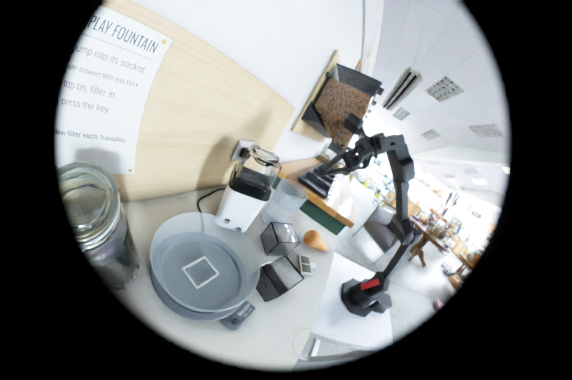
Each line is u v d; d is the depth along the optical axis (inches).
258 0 9.27
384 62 103.70
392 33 61.62
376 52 92.39
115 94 4.52
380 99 201.09
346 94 28.40
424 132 171.10
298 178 34.06
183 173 13.03
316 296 8.84
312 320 5.90
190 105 10.31
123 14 2.26
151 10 3.61
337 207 28.58
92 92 2.91
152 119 7.88
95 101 3.32
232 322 3.86
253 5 9.37
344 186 50.40
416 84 45.03
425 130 165.14
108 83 3.76
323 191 33.65
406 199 10.22
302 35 17.25
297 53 19.01
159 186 10.76
